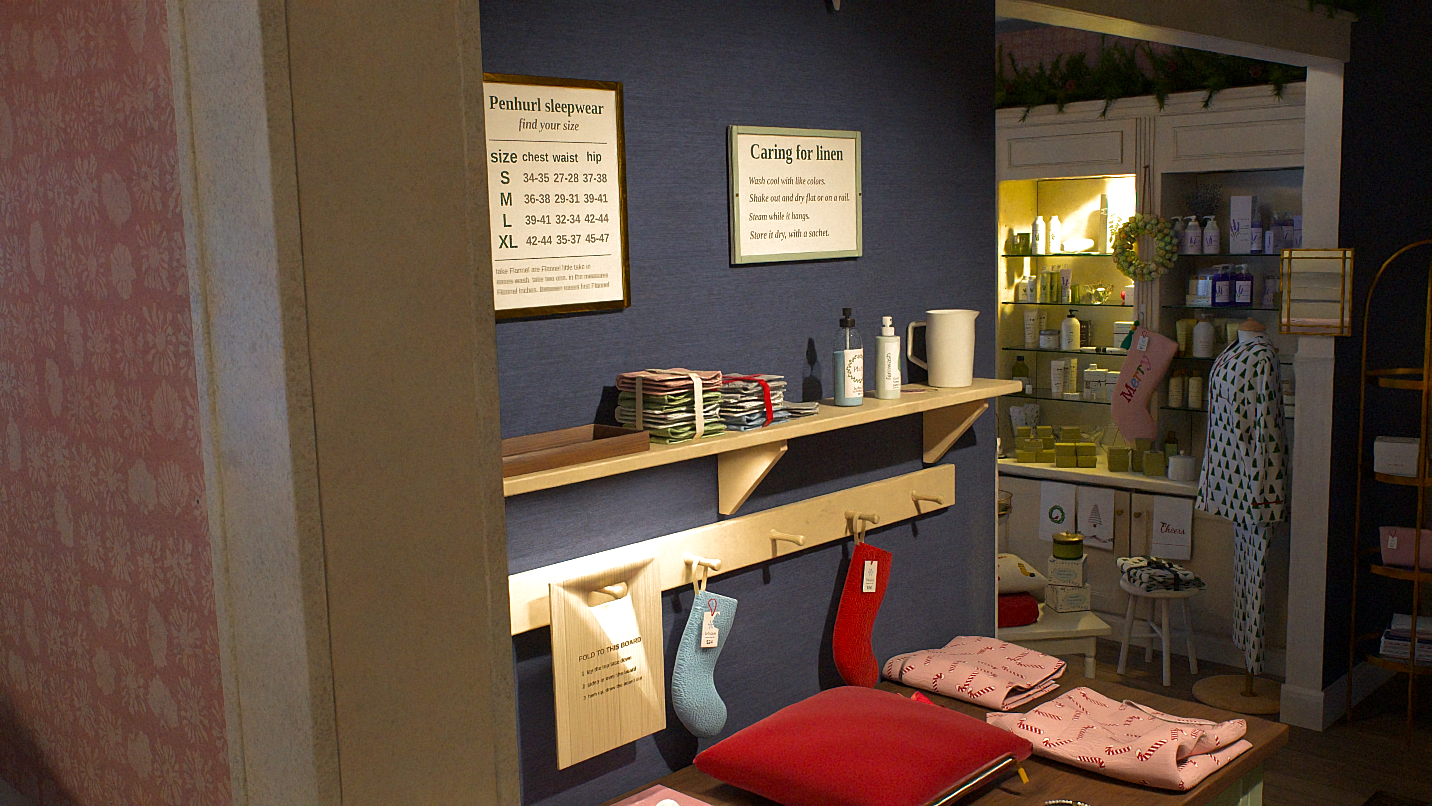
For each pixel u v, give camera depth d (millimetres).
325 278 807
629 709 2167
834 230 2536
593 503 2169
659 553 2248
